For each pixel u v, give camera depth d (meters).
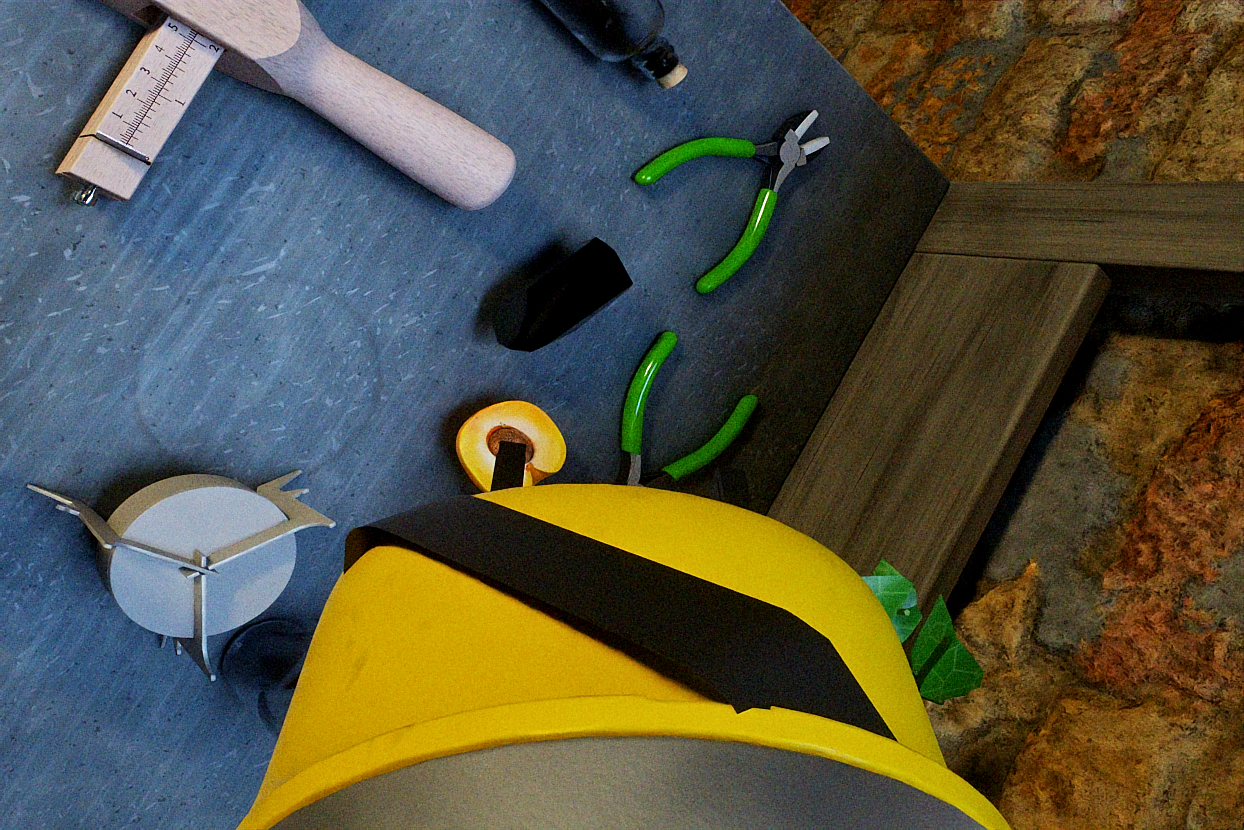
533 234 0.503
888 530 0.580
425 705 0.100
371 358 0.468
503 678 0.101
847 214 0.628
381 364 0.471
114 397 0.408
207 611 0.397
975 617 0.612
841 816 0.077
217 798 0.469
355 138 0.421
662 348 0.553
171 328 0.416
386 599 0.118
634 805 0.075
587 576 0.104
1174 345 0.633
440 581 0.117
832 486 0.621
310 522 0.402
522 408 0.491
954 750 0.588
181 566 0.388
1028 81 0.794
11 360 0.385
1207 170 0.653
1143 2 0.780
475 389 0.503
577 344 0.532
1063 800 0.529
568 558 0.109
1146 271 0.565
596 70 0.505
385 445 0.481
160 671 0.442
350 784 0.085
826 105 0.599
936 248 0.661
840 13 1.007
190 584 0.391
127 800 0.445
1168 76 0.718
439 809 0.077
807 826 0.076
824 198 0.613
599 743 0.080
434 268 0.477
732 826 0.074
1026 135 0.768
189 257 0.414
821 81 0.593
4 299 0.380
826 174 0.610
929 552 0.557
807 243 0.613
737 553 0.123
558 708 0.083
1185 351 0.626
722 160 0.562
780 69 0.573
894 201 0.650
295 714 0.111
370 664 0.109
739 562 0.121
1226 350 0.607
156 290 0.409
